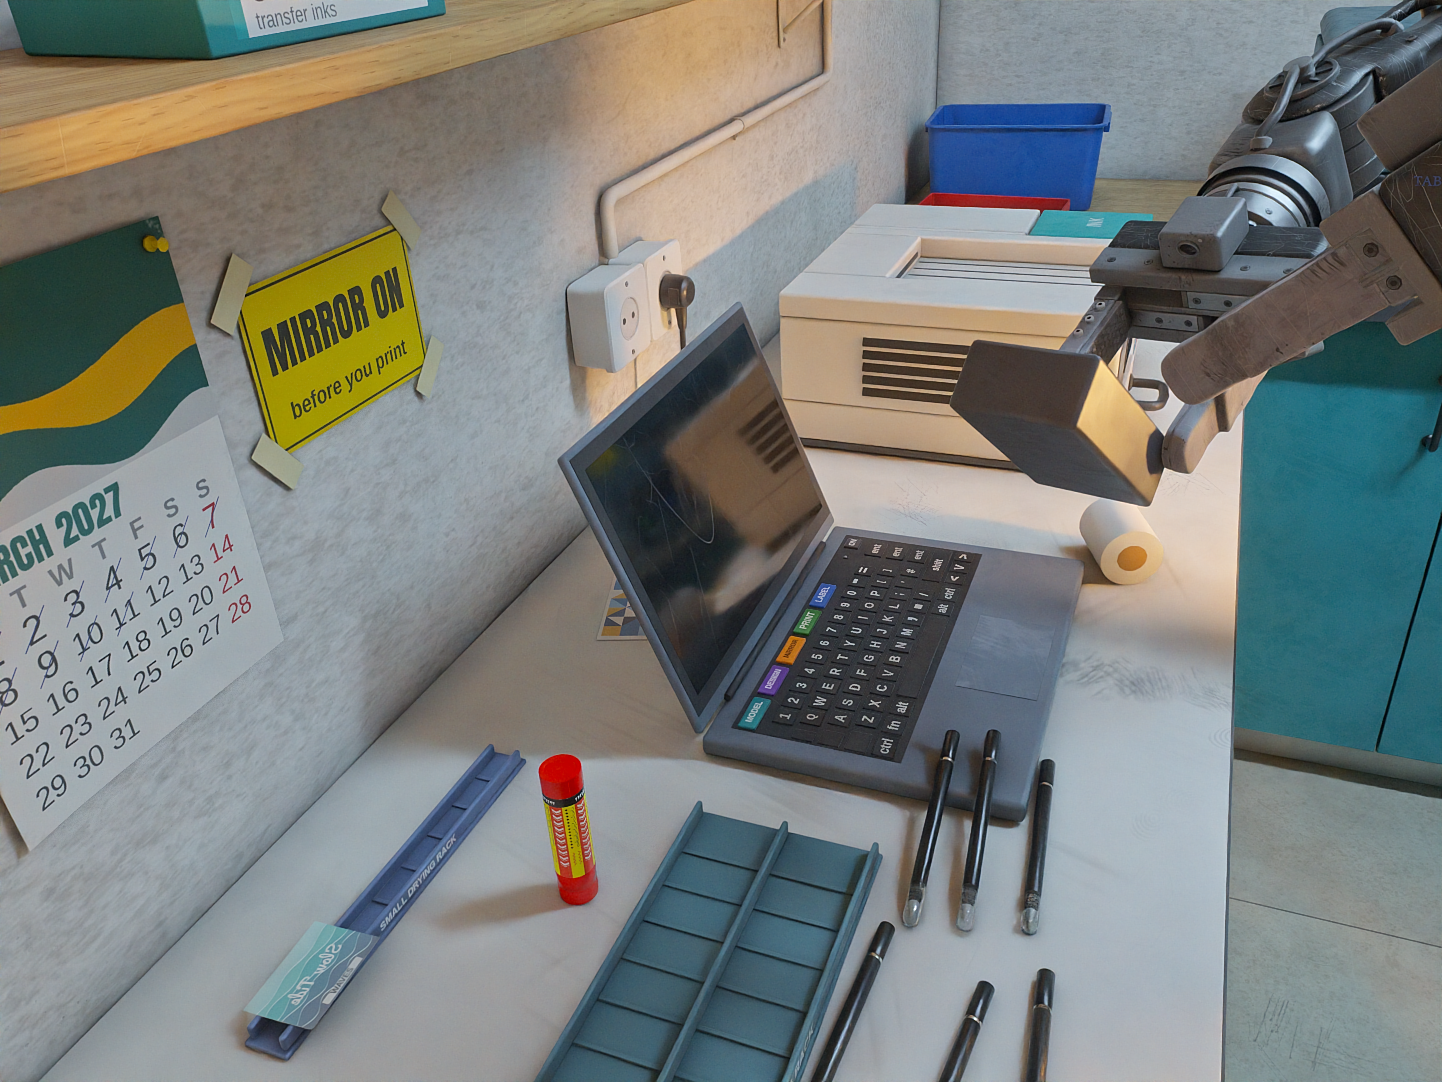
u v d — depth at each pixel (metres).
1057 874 0.735
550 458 1.082
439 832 0.791
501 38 0.588
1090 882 0.728
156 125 0.406
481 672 0.956
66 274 0.593
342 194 0.775
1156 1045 0.628
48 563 0.606
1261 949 1.774
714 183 1.351
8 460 0.578
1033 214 1.424
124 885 0.686
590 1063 0.631
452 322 0.909
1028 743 0.817
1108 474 0.529
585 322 1.070
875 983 0.671
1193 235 0.592
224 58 0.484
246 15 0.490
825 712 0.858
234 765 0.755
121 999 0.691
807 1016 0.635
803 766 0.817
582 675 0.945
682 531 0.869
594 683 0.935
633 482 0.827
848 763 0.808
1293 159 0.632
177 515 0.679
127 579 0.653
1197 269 0.606
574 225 1.064
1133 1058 0.622
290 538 0.774
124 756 0.669
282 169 0.723
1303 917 1.823
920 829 0.775
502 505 1.015
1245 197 0.620
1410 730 1.957
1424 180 0.338
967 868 0.722
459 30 0.556
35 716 0.612
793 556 1.013
